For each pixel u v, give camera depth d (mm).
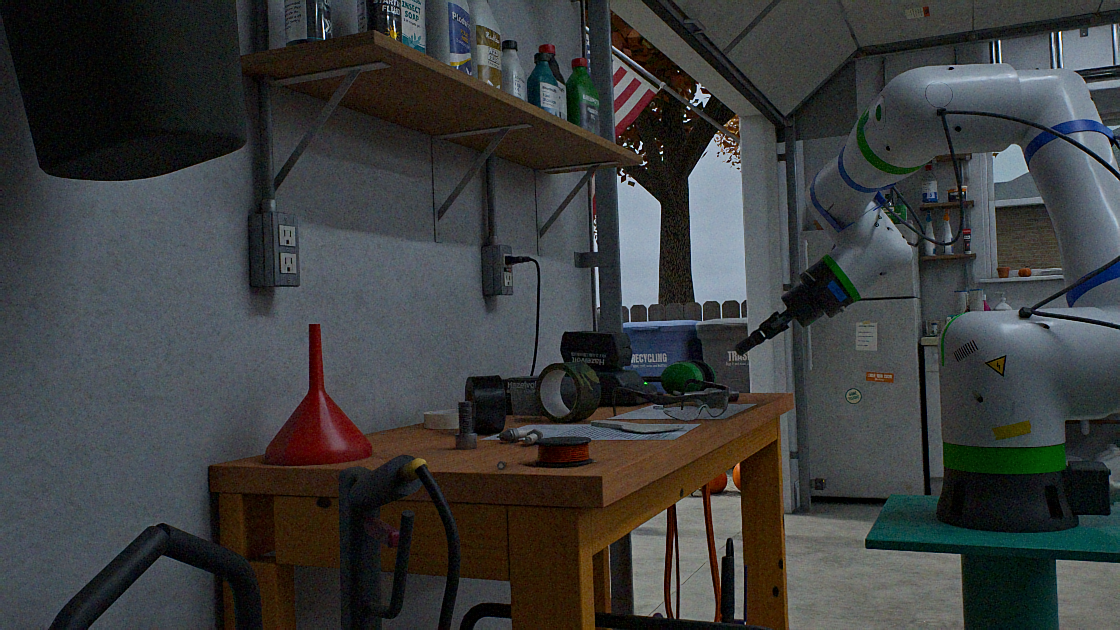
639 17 3446
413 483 888
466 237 1948
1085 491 1102
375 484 903
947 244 1532
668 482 1373
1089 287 1188
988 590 1128
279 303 1416
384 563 1163
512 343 2121
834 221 1739
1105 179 1246
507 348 2098
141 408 1175
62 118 911
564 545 1068
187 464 1239
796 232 5128
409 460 893
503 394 1501
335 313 1539
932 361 5151
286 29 1343
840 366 5268
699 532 4706
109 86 877
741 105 4906
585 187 2563
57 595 1058
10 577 1008
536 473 1082
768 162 5109
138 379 1172
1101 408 1120
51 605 1051
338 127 1566
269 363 1390
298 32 1329
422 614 1739
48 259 1065
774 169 5097
